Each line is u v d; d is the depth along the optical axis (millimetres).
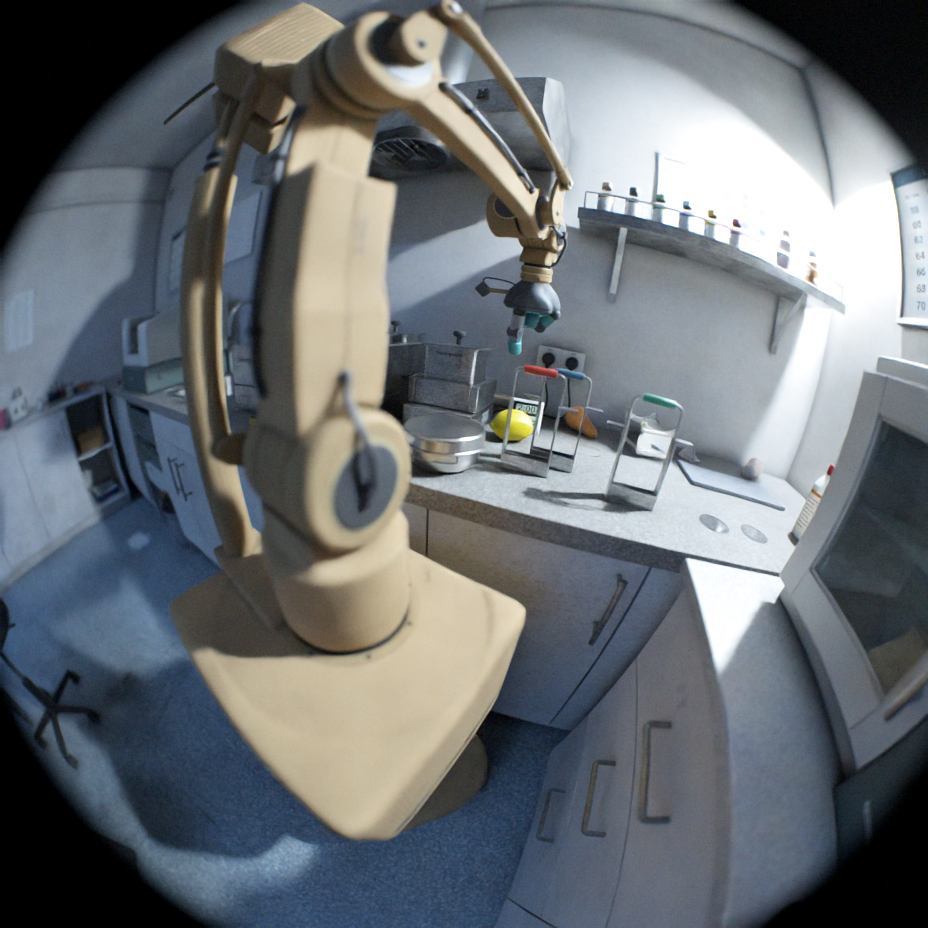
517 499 497
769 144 365
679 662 327
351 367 211
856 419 198
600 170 648
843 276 441
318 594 228
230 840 272
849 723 93
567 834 324
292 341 164
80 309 807
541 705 733
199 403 254
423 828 523
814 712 146
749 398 784
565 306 871
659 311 788
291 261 148
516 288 531
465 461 536
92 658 483
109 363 1260
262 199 949
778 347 685
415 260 934
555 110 384
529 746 817
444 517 561
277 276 159
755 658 230
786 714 158
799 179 383
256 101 88
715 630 273
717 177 523
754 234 565
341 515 217
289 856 316
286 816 436
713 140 457
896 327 273
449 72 437
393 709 234
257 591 308
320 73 80
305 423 194
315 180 123
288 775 148
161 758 378
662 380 866
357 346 209
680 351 813
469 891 341
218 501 306
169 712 546
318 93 99
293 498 192
